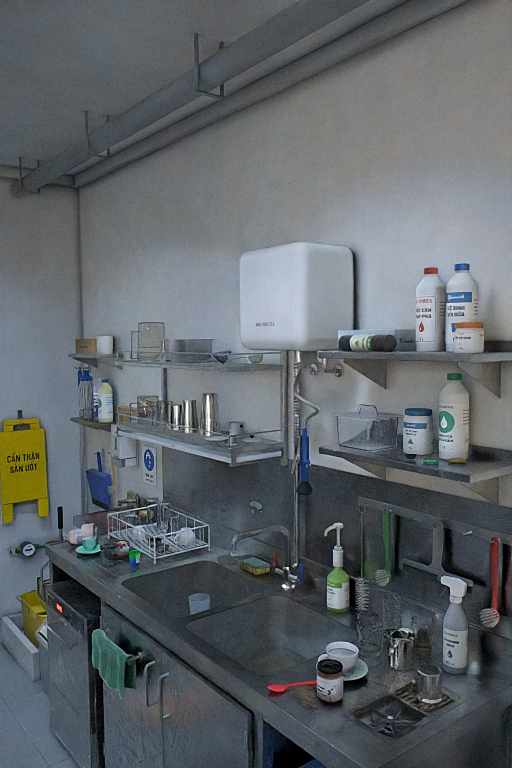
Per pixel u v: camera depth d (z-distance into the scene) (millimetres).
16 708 3176
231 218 2753
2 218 3748
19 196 3724
